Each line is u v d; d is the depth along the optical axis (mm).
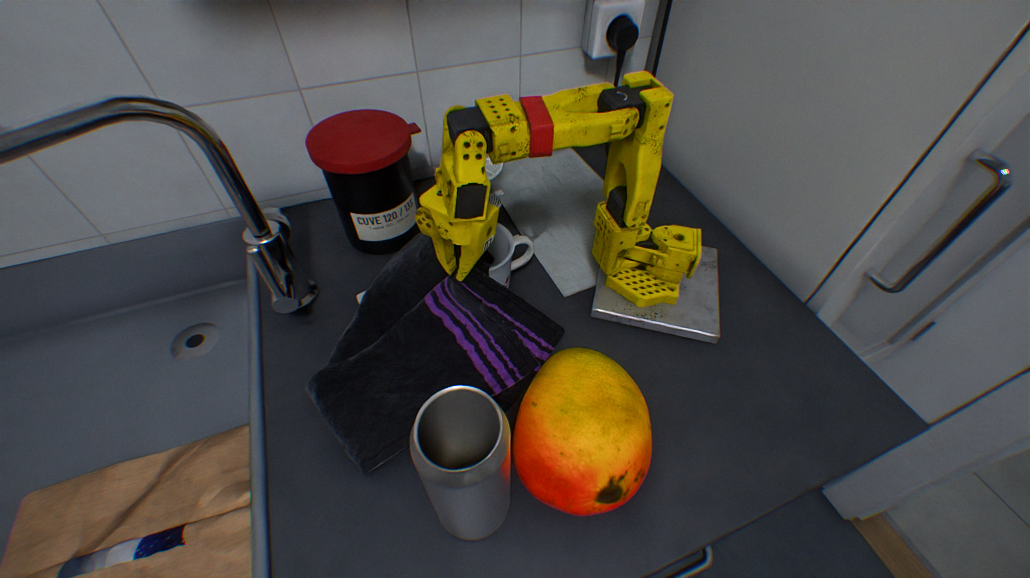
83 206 569
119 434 566
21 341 651
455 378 477
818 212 531
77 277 628
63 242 590
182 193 604
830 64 472
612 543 393
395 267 527
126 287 667
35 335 658
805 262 566
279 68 543
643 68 744
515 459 375
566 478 342
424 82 622
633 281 545
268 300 559
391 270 528
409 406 451
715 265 590
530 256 564
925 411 976
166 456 548
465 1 569
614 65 719
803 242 561
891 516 1263
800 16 487
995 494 1308
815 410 479
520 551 388
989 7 349
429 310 494
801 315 563
